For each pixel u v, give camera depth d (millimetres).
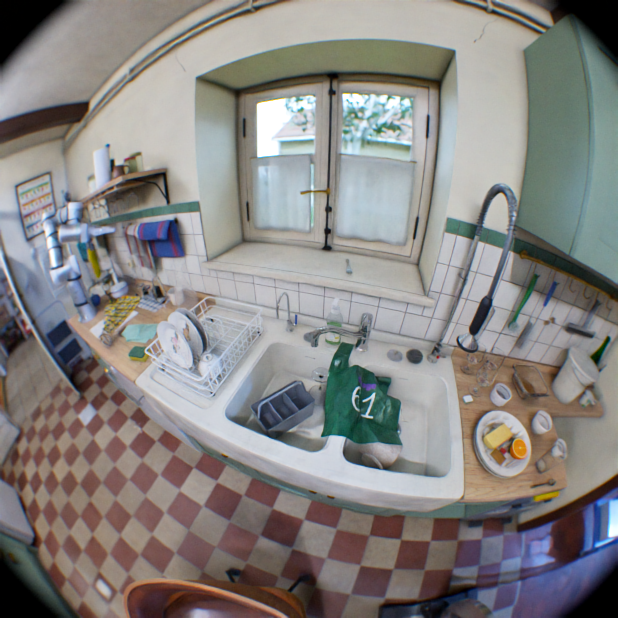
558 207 281
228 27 347
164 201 913
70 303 1525
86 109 603
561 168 232
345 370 803
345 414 642
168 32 330
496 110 336
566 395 509
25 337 1801
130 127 696
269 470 604
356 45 380
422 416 802
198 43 397
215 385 737
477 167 475
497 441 458
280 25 339
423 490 426
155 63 453
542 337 637
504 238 545
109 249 1317
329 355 873
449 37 232
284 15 306
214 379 714
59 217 654
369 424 681
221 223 1043
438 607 304
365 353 871
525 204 431
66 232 616
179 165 779
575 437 535
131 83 521
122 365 738
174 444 1258
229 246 1156
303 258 1033
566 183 230
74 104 476
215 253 1059
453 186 541
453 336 809
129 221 1065
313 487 579
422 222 909
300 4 263
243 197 1121
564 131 170
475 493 380
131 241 1022
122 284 1221
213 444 667
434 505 445
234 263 988
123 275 1416
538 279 548
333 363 831
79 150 860
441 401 718
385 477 474
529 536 475
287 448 552
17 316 1536
